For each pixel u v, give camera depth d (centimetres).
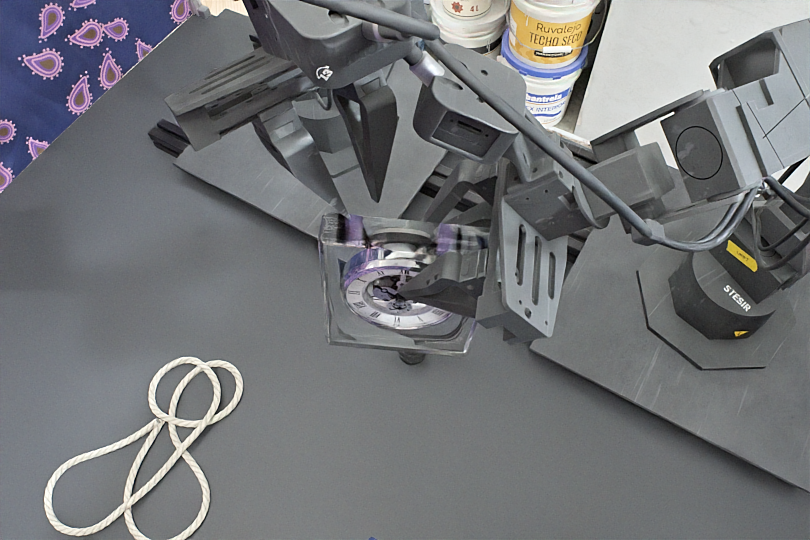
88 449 73.9
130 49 106.4
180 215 91.2
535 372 76.1
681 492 67.9
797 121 25.9
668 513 66.8
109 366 79.5
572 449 71.1
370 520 68.4
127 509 69.3
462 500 69.0
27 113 93.8
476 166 37.0
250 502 70.0
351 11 16.5
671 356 71.4
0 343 82.0
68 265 87.9
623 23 149.7
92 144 99.7
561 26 155.9
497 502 68.7
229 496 70.5
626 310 74.7
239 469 72.0
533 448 71.5
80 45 96.7
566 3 148.4
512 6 162.0
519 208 30.9
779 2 123.4
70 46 95.1
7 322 83.6
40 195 94.9
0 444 74.7
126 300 84.4
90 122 102.4
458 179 36.4
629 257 78.4
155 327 82.0
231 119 29.0
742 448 65.5
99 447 74.0
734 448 65.5
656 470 69.3
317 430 73.9
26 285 86.5
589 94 176.1
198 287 84.8
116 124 101.7
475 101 25.5
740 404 68.0
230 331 81.2
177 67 107.9
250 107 29.2
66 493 71.3
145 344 80.8
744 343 70.7
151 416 75.8
